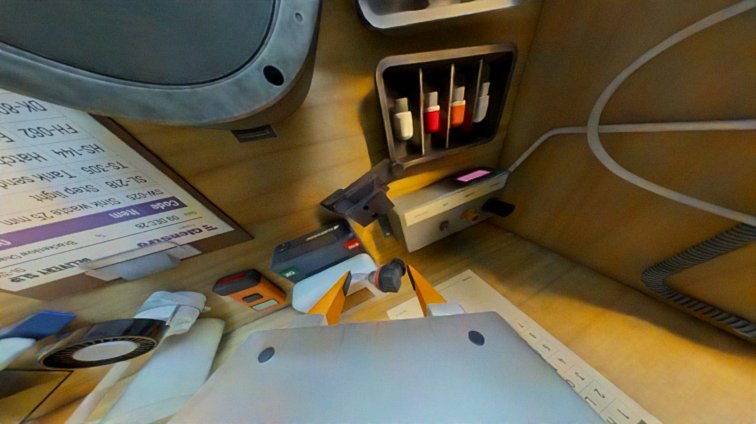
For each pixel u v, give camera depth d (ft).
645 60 0.470
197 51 0.213
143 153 0.458
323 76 0.514
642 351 0.642
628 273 0.805
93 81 0.190
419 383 0.168
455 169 0.994
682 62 0.469
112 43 0.188
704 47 0.438
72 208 0.468
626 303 0.778
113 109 0.206
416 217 0.820
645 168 0.612
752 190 0.474
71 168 0.424
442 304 0.308
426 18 0.458
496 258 1.136
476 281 1.025
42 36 0.172
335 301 0.391
